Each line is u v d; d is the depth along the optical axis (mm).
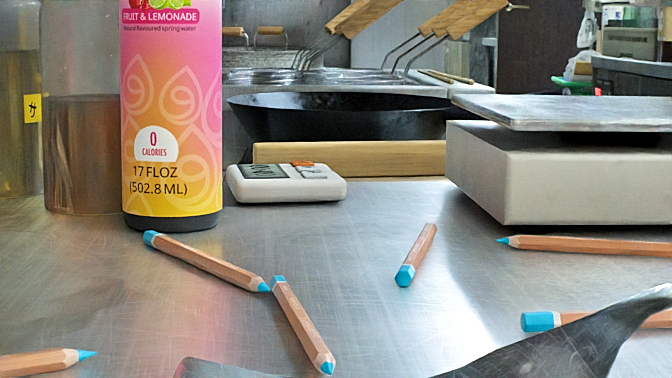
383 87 1737
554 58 6781
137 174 537
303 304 410
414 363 340
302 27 2924
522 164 533
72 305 403
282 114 1326
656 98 692
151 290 428
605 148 559
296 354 348
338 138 1327
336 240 529
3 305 402
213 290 429
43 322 380
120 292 424
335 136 1325
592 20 5864
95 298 414
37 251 496
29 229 547
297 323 360
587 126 535
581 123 534
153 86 526
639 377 327
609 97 693
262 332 372
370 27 2887
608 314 287
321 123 1315
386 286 439
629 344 361
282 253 498
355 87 1733
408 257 460
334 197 626
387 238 535
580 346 282
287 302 386
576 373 272
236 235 538
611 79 3497
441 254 500
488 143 575
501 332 375
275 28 2723
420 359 344
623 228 567
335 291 430
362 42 2893
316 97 1612
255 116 1362
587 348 279
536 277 456
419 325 383
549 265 479
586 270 470
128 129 538
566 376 274
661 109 602
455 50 7483
